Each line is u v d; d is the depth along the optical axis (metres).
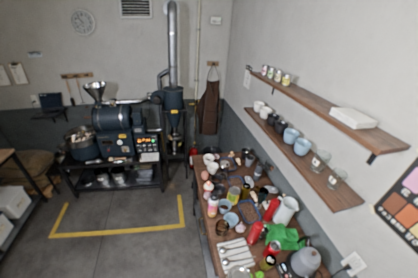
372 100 0.564
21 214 1.583
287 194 1.130
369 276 0.570
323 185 0.675
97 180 2.082
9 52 1.522
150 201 2.131
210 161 1.404
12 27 1.418
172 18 1.489
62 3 1.430
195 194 1.779
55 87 1.835
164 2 1.634
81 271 1.365
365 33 0.555
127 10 1.601
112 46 1.760
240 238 0.915
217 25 1.869
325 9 0.708
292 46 0.971
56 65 1.715
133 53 1.852
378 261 0.542
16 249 1.419
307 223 0.936
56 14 1.466
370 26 0.534
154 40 1.827
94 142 1.858
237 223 1.006
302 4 0.839
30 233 1.574
